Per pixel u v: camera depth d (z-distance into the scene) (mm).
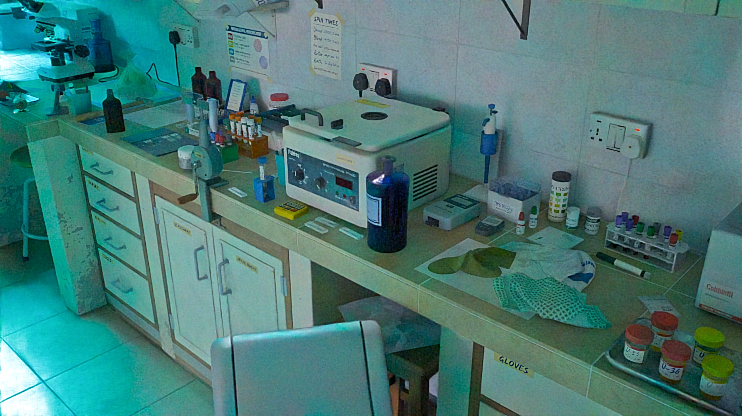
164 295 2527
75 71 3047
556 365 1276
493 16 1806
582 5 1628
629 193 1692
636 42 1567
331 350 1360
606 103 1662
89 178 2679
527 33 1749
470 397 1541
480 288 1457
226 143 2157
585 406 1321
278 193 1924
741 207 1385
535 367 1314
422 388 1711
